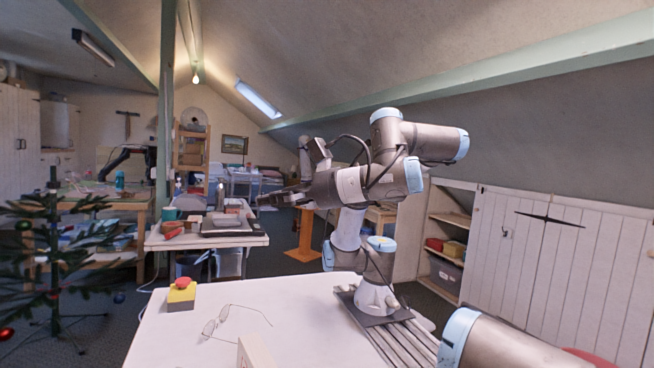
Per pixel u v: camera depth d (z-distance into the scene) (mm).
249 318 759
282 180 6216
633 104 1012
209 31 3060
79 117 5256
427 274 2901
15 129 3378
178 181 1859
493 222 2111
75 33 2503
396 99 1686
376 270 778
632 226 1421
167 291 853
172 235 1346
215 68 4334
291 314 797
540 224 1813
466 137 491
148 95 5677
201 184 3428
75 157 5178
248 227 1550
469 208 2902
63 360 1450
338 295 863
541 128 1374
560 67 915
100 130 5437
